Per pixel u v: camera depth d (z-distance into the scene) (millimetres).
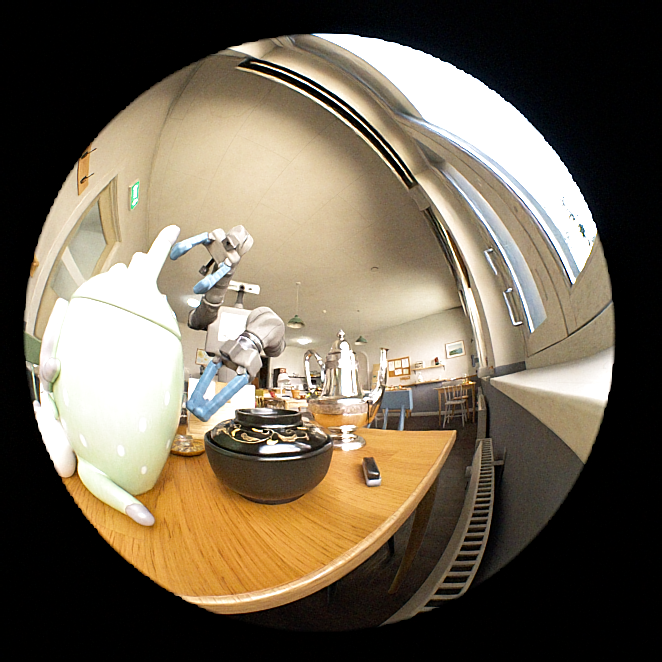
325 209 1761
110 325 67
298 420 182
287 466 121
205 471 167
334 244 2318
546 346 210
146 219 1309
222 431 143
